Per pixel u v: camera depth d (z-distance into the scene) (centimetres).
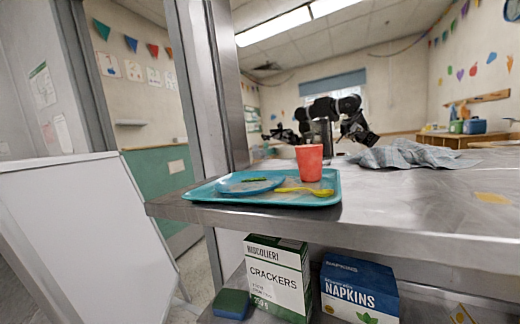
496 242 18.0
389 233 22.0
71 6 109.1
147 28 218.5
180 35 68.7
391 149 50.3
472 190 29.6
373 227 22.7
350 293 42.3
